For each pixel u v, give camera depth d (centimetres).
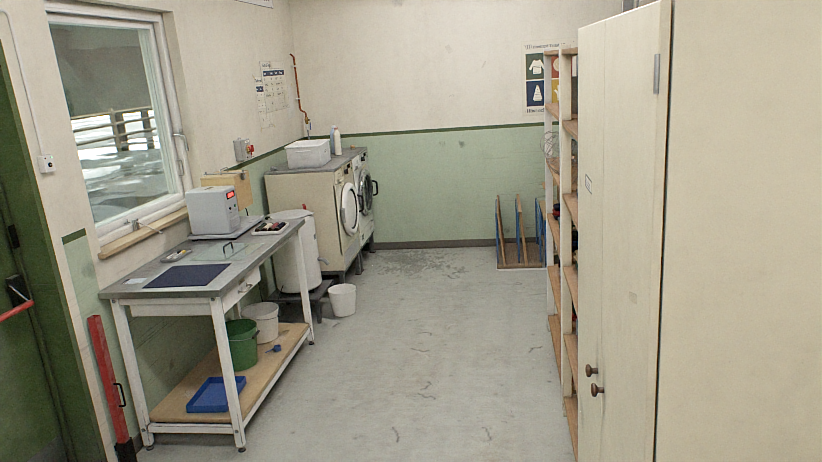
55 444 276.9
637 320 104.1
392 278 537.3
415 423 318.3
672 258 92.2
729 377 96.5
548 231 391.9
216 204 352.5
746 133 85.8
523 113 565.6
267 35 510.5
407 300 484.7
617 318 122.9
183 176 386.0
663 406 99.4
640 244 99.7
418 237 614.7
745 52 82.8
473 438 302.0
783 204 87.9
